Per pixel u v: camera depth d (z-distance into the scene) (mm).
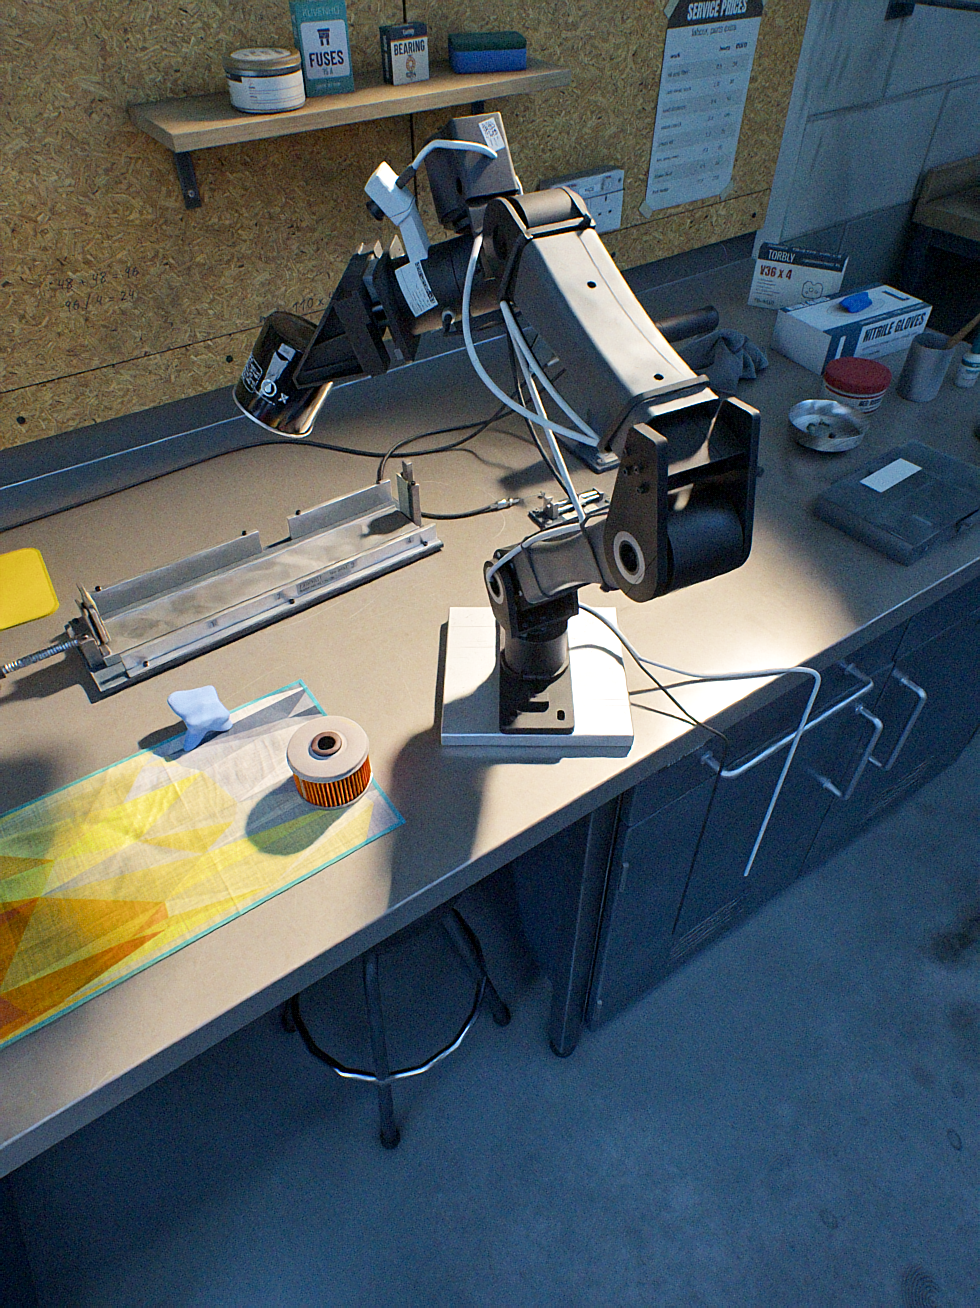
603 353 555
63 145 993
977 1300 1263
